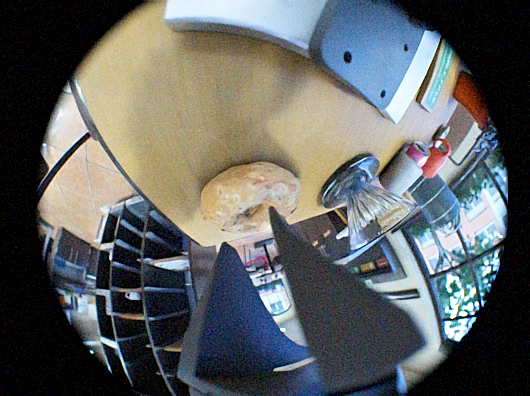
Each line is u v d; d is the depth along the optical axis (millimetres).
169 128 54
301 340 2519
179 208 107
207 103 53
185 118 54
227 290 58
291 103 68
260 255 3819
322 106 74
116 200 649
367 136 111
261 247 3049
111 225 558
